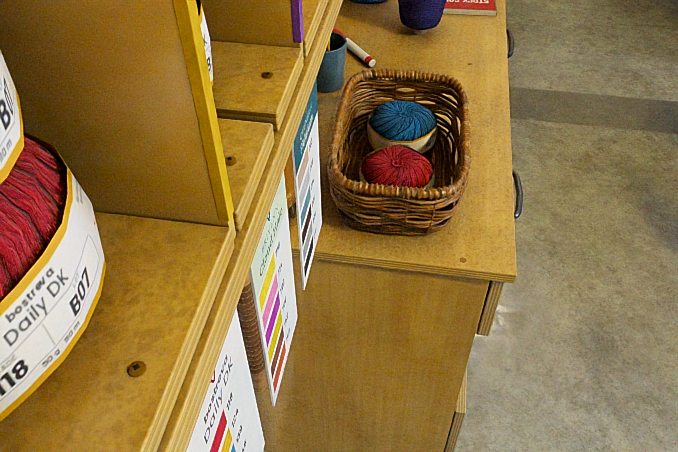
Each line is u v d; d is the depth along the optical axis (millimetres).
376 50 1191
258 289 382
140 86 200
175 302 216
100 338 205
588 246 1984
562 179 2207
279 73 316
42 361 176
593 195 2149
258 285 381
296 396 1150
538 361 1690
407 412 1127
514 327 1767
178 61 191
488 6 1290
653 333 1754
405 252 832
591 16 3038
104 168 230
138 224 242
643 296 1845
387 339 968
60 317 177
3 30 193
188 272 225
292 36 331
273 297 429
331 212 884
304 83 334
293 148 439
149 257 230
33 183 179
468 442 1531
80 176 235
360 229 861
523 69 2706
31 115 217
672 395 1620
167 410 195
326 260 854
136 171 229
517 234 2020
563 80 2646
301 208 496
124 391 192
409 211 801
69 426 184
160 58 191
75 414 187
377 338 971
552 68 2712
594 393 1624
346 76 1128
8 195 172
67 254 178
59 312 176
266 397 1172
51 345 177
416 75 960
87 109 211
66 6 183
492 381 1648
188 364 209
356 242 844
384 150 863
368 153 963
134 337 206
